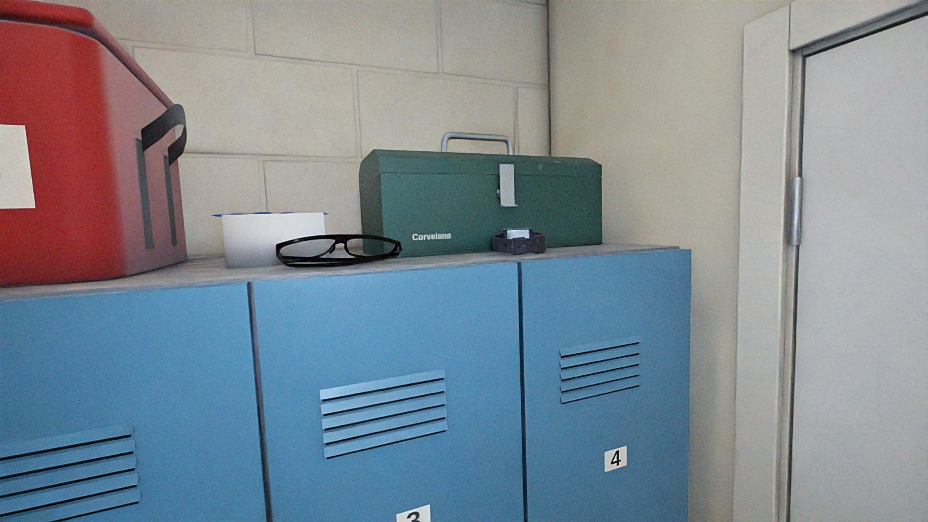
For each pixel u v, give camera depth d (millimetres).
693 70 667
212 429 385
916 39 426
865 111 468
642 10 756
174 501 378
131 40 728
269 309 397
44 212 398
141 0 728
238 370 390
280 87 819
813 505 545
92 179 414
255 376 404
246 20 792
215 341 381
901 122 441
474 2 960
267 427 403
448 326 468
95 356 349
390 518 457
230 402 390
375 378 440
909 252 441
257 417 399
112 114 437
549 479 536
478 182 635
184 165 769
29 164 391
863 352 484
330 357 421
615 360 564
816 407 534
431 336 461
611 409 567
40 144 394
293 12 820
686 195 695
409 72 916
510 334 499
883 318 465
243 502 400
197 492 384
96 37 427
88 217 413
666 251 586
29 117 389
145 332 361
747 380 601
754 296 584
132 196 476
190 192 775
